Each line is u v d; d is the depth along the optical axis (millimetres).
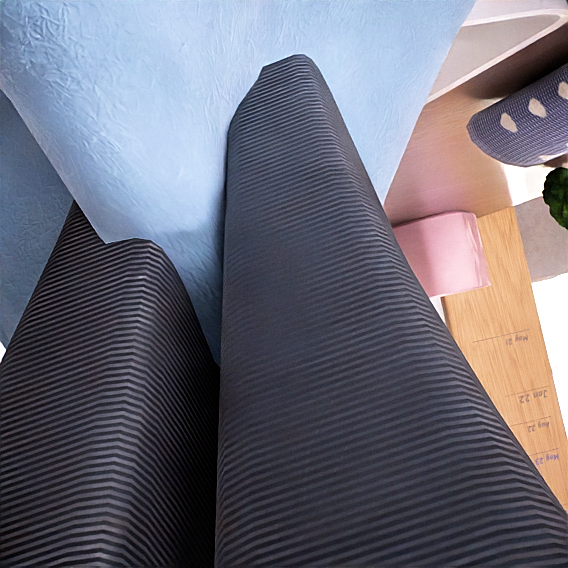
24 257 89
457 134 655
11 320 89
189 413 55
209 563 52
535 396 2327
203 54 61
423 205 987
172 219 60
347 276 52
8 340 99
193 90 61
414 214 1046
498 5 288
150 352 54
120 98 59
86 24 58
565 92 505
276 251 55
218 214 62
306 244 55
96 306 57
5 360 57
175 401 54
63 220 87
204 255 60
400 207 963
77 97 59
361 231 54
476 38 338
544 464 2320
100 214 61
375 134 77
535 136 542
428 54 78
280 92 66
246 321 52
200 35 61
